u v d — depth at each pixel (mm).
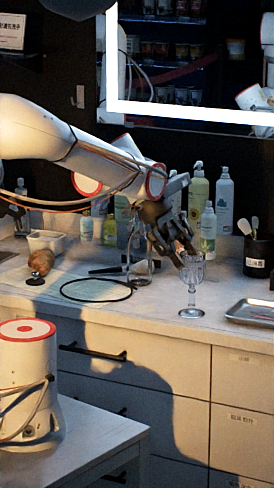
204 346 2422
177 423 2506
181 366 2462
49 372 2054
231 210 2748
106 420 2184
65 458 2034
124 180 2195
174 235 2446
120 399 2559
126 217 2872
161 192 2327
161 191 2326
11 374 2033
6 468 1998
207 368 2433
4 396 2008
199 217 2774
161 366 2485
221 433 2461
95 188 2338
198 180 2755
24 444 2052
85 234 2856
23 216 3016
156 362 2488
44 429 2063
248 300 2535
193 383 2459
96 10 672
